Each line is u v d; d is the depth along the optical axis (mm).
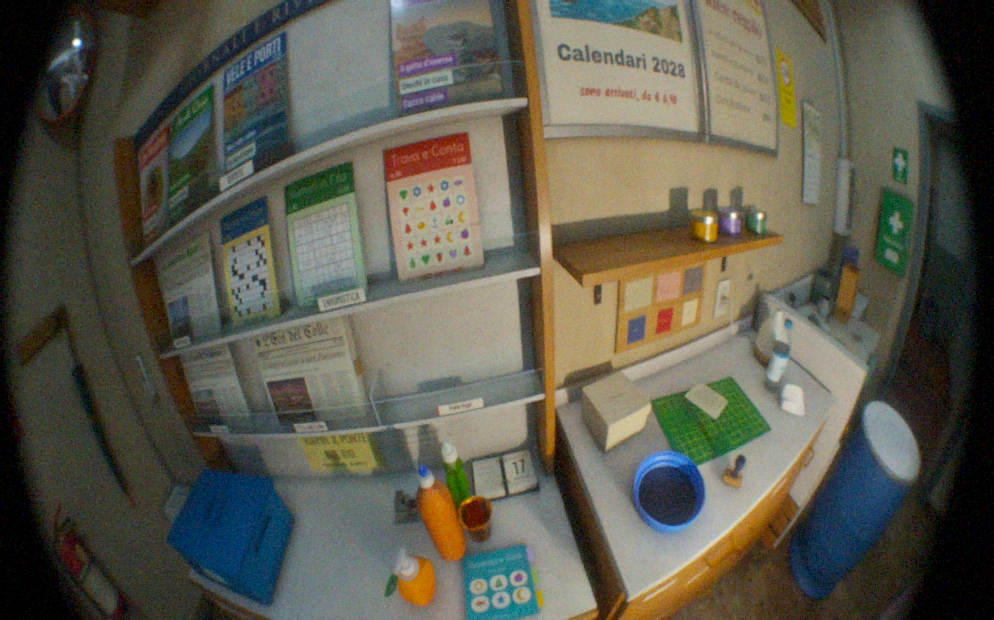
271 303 546
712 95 588
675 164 653
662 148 635
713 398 675
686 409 679
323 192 533
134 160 334
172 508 633
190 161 401
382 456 787
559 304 732
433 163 553
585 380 812
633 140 621
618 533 466
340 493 747
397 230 566
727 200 709
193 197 415
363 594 489
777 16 479
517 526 640
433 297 656
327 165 528
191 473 769
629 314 764
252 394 665
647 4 496
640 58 547
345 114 502
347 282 566
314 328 607
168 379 500
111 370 463
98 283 389
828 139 685
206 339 509
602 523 495
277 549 514
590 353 796
